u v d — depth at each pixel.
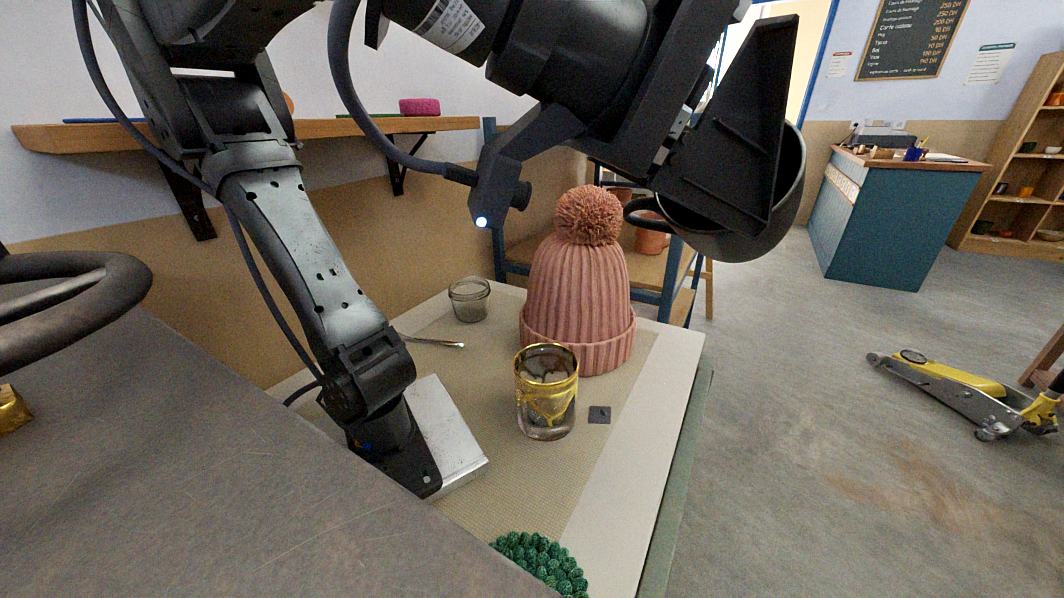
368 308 0.335
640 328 0.652
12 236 0.340
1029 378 1.668
